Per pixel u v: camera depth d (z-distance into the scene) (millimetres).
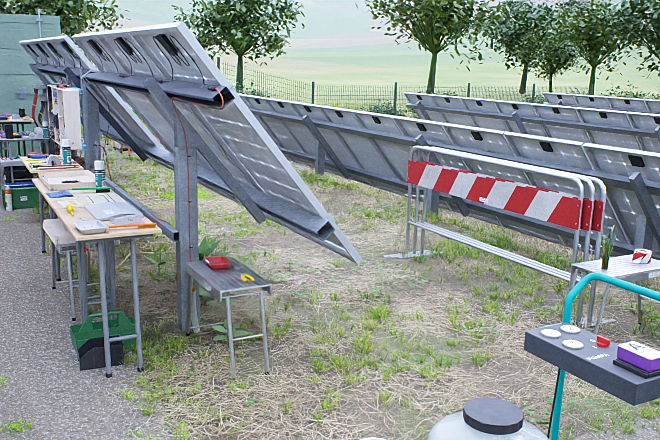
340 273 5783
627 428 3360
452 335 4523
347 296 5140
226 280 3909
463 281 5653
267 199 4466
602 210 4544
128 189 9086
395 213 8003
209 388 3715
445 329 4571
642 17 47471
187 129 4217
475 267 5867
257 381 3774
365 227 7175
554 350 2287
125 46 4591
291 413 3474
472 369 3942
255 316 4770
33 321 4578
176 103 4805
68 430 3263
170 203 8233
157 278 5416
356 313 4875
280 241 6752
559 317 4897
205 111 4317
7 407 3460
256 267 5873
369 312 4874
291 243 6689
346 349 4262
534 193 4922
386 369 3999
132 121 7145
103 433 3245
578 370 2204
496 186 5258
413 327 4583
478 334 4487
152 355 4107
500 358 4188
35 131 9045
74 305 4608
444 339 4455
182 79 4155
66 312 4752
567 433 3351
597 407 3614
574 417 3446
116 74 5405
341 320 4736
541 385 3847
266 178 4408
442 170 5817
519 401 3625
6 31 10706
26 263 5836
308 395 3604
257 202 4518
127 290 5176
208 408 3503
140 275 5240
